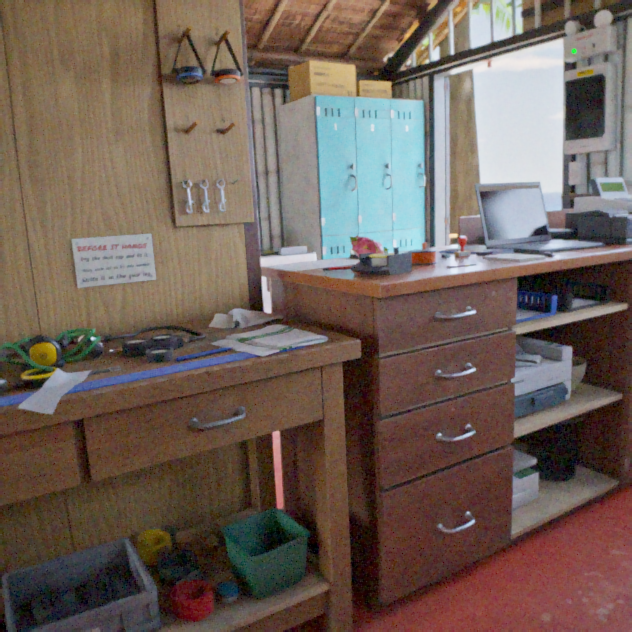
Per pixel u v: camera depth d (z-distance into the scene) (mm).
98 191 1533
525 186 2137
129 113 1544
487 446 1686
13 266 1454
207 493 1826
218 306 1753
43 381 1120
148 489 1724
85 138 1497
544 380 1943
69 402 1052
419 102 3923
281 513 1598
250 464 1857
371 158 3789
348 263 1858
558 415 1901
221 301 1755
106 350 1401
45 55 1419
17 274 1462
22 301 1477
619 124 2853
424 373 1517
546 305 1966
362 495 1589
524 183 2138
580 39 2846
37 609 1368
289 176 3917
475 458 1682
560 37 3029
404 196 3974
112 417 1135
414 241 4078
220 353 1312
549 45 3154
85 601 1437
